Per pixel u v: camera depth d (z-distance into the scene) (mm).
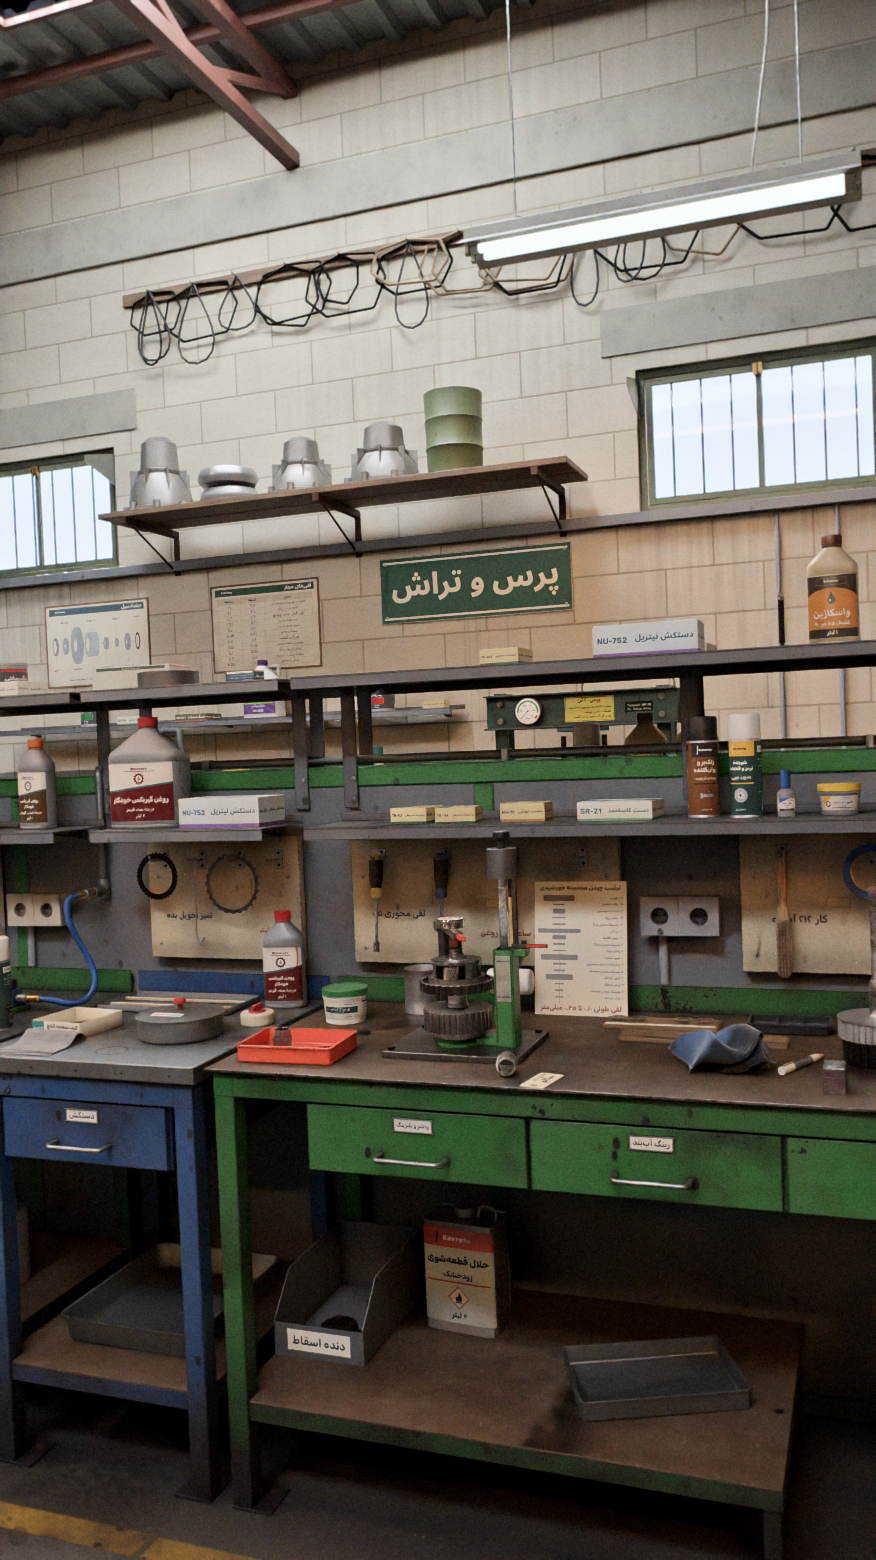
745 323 4915
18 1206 2933
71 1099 2470
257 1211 3054
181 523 5659
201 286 5752
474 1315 2586
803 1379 2608
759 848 2562
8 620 6232
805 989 2575
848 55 4731
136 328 5866
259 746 5762
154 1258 2972
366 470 5080
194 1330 2391
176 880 3007
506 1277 2627
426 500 5424
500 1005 2357
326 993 2681
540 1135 2133
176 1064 2385
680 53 4969
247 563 5712
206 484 5390
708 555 5009
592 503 5167
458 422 4975
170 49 4604
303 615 5648
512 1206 2820
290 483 5185
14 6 5073
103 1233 3218
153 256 5855
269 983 2872
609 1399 2241
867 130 4736
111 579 6009
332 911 2950
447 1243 2606
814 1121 1968
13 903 3211
